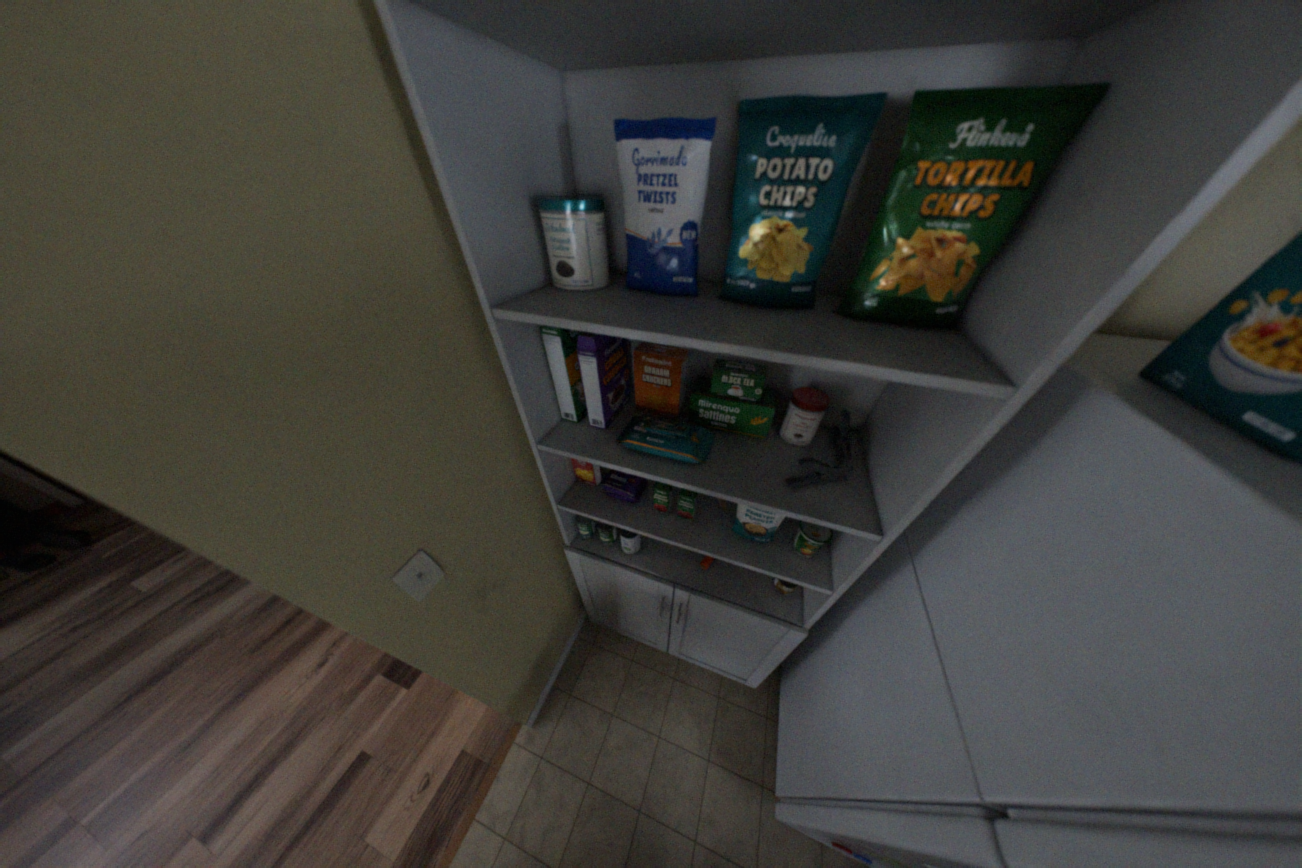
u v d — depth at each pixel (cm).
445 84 44.8
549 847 114.7
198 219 32.6
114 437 31.0
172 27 29.1
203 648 159.8
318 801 121.9
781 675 151.4
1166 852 28.6
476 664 93.4
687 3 37.8
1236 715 26.8
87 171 27.0
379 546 58.1
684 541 92.9
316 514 48.0
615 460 80.3
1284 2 24.7
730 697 149.0
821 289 72.4
